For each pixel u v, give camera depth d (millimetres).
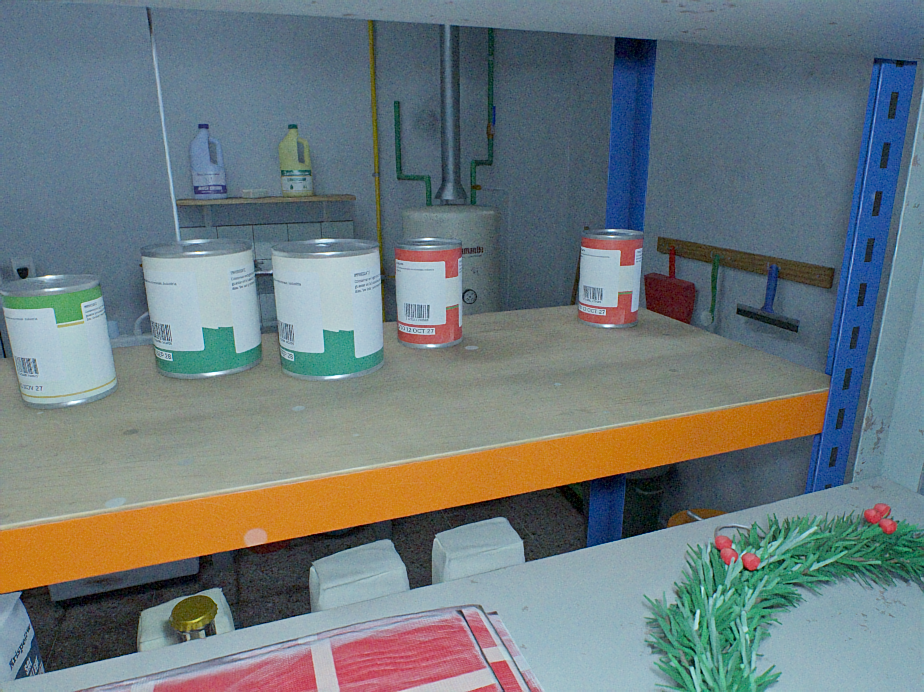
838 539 383
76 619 2208
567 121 3031
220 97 2495
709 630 307
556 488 3092
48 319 494
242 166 2590
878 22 311
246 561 2537
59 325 499
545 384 563
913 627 366
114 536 368
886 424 531
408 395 539
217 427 476
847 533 399
